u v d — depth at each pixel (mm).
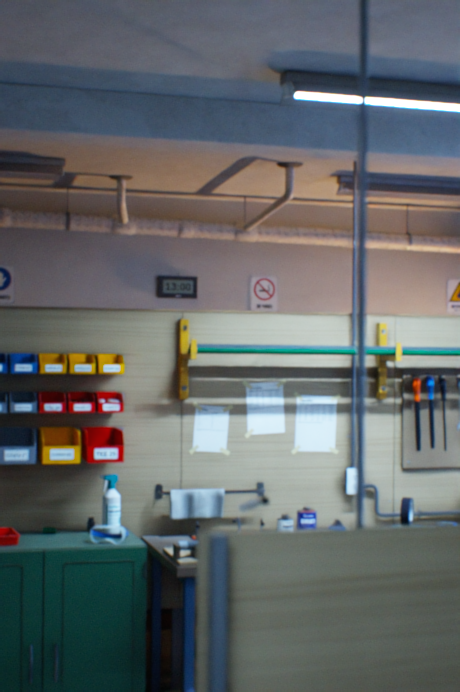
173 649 4642
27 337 4473
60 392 4488
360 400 2154
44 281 6782
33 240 6765
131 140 4261
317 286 7271
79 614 4066
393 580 2141
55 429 4482
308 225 7256
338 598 2110
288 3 3130
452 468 4991
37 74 3953
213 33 3429
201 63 3783
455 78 3950
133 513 4589
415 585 2154
